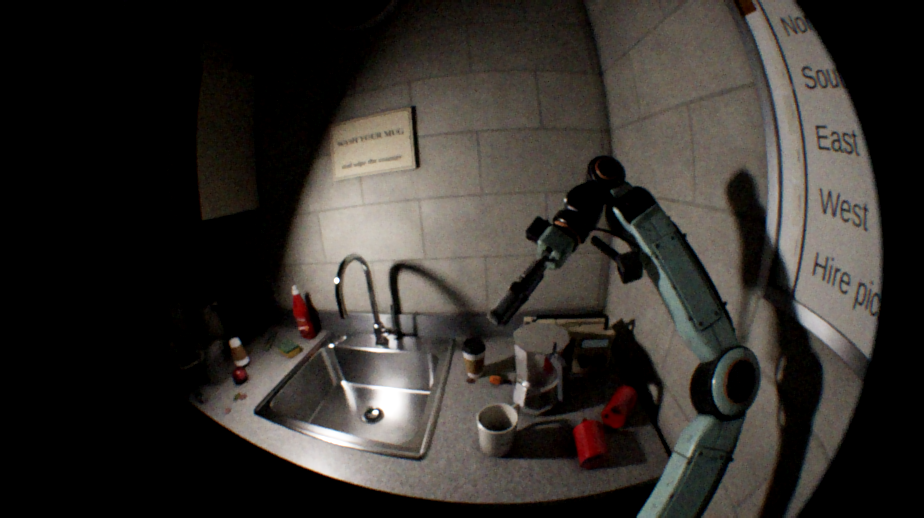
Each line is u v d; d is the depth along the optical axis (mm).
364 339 945
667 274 203
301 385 734
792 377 102
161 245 1146
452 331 938
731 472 146
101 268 896
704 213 332
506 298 257
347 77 736
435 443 498
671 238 212
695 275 186
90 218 689
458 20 639
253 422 494
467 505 353
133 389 945
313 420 723
